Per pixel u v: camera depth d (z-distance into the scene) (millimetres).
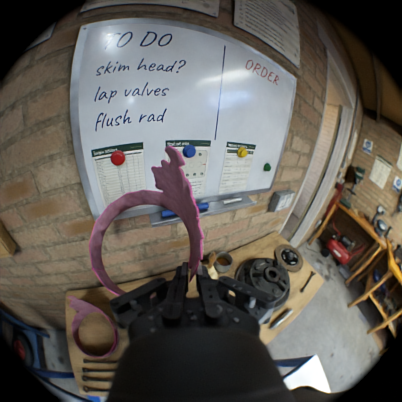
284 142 399
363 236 1167
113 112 183
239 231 609
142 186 293
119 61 127
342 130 758
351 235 1388
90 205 257
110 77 140
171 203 234
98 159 217
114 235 345
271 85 256
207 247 567
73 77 102
